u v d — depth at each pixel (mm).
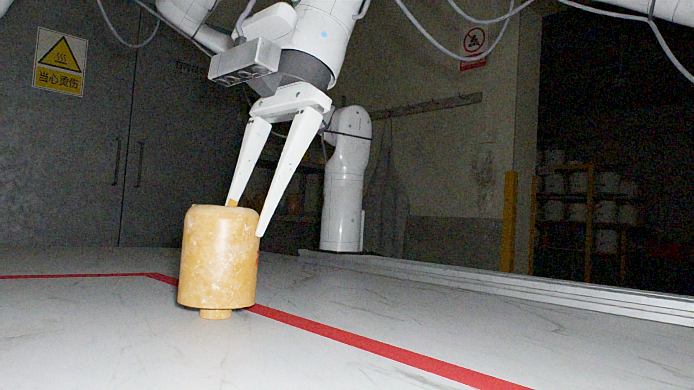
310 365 315
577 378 327
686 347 454
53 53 2131
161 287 602
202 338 366
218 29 2685
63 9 2157
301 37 486
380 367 322
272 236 3631
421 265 868
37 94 2091
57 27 2142
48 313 415
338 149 1056
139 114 2376
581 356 391
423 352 369
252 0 485
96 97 2247
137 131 2370
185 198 2532
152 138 2418
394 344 388
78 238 2197
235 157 2755
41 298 479
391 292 702
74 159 2186
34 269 688
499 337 442
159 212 2442
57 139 2142
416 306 589
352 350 361
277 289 653
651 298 600
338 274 905
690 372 363
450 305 615
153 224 2422
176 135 2500
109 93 2285
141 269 774
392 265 917
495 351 388
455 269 835
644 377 341
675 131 7408
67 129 2168
